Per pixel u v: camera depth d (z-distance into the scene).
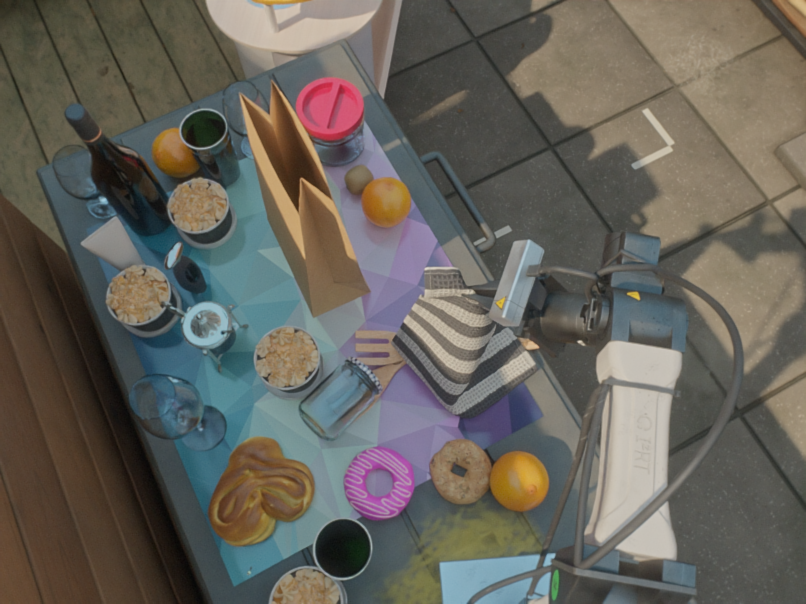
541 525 1.004
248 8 1.498
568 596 0.573
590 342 0.739
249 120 0.871
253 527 0.962
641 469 0.578
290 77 1.279
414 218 1.175
